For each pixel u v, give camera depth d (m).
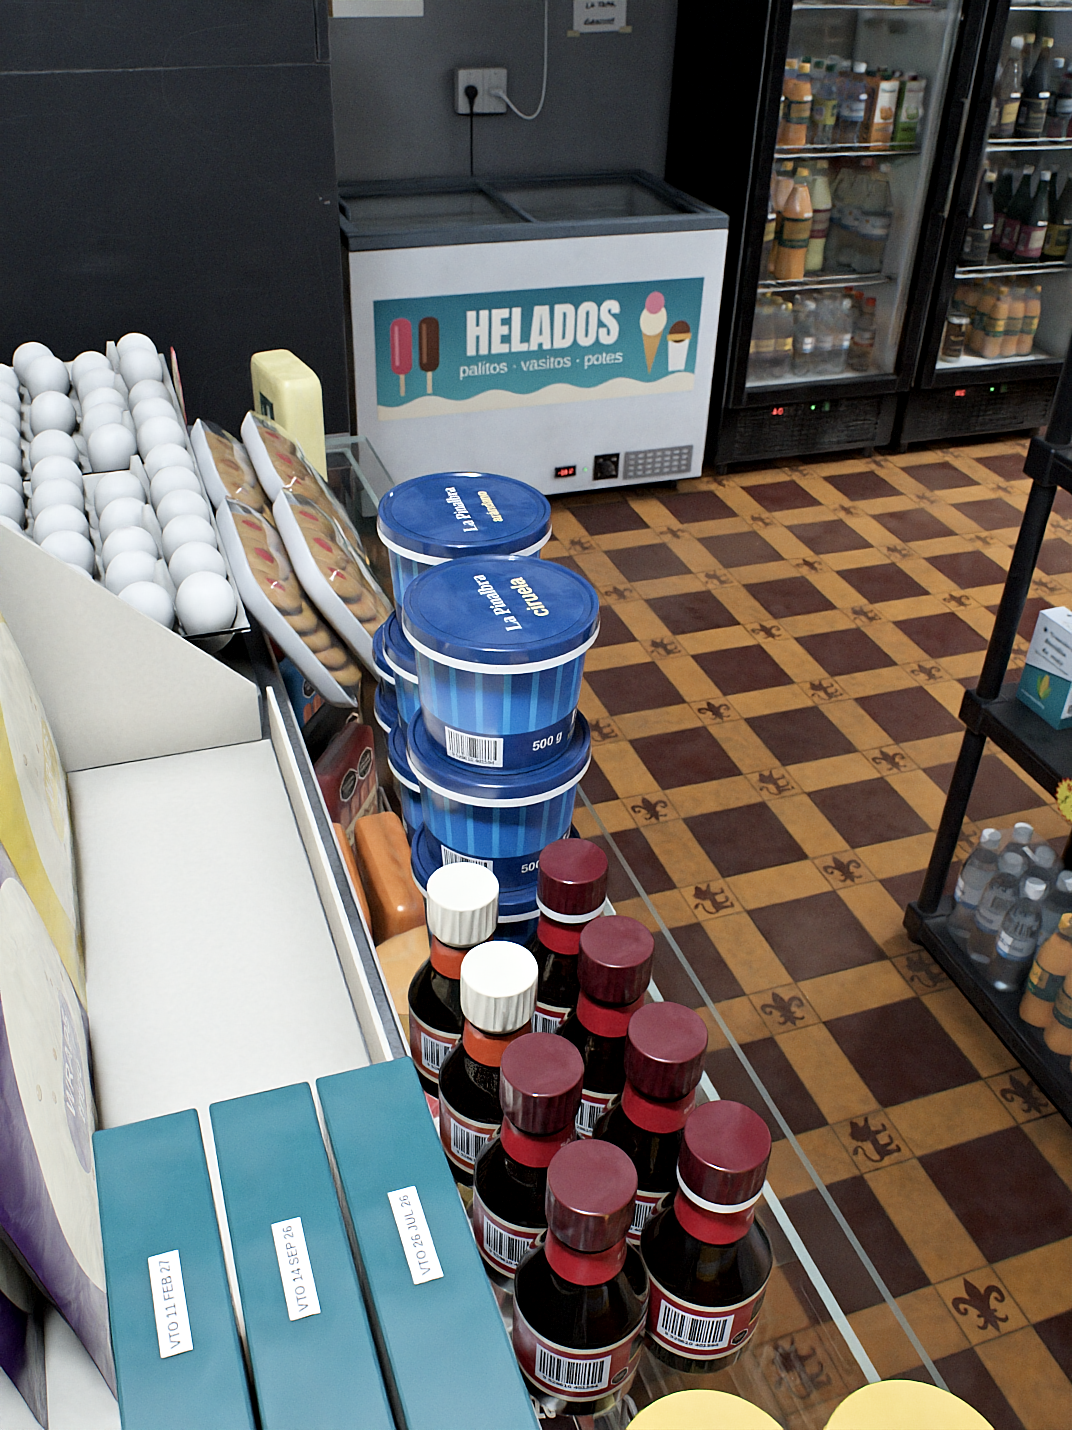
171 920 0.788
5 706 0.687
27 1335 0.532
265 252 1.851
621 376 3.763
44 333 1.812
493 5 3.703
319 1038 0.715
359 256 3.319
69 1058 0.579
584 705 3.067
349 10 3.584
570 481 3.904
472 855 0.724
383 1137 0.436
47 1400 0.544
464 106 3.794
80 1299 0.513
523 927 0.753
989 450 4.456
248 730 0.940
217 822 0.867
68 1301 0.505
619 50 3.891
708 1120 0.542
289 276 1.882
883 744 2.969
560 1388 0.562
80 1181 0.540
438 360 3.548
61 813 0.764
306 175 1.811
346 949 0.726
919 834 2.702
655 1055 0.573
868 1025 2.258
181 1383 0.364
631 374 3.770
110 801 0.883
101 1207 0.411
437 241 3.365
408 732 0.723
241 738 0.942
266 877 0.823
